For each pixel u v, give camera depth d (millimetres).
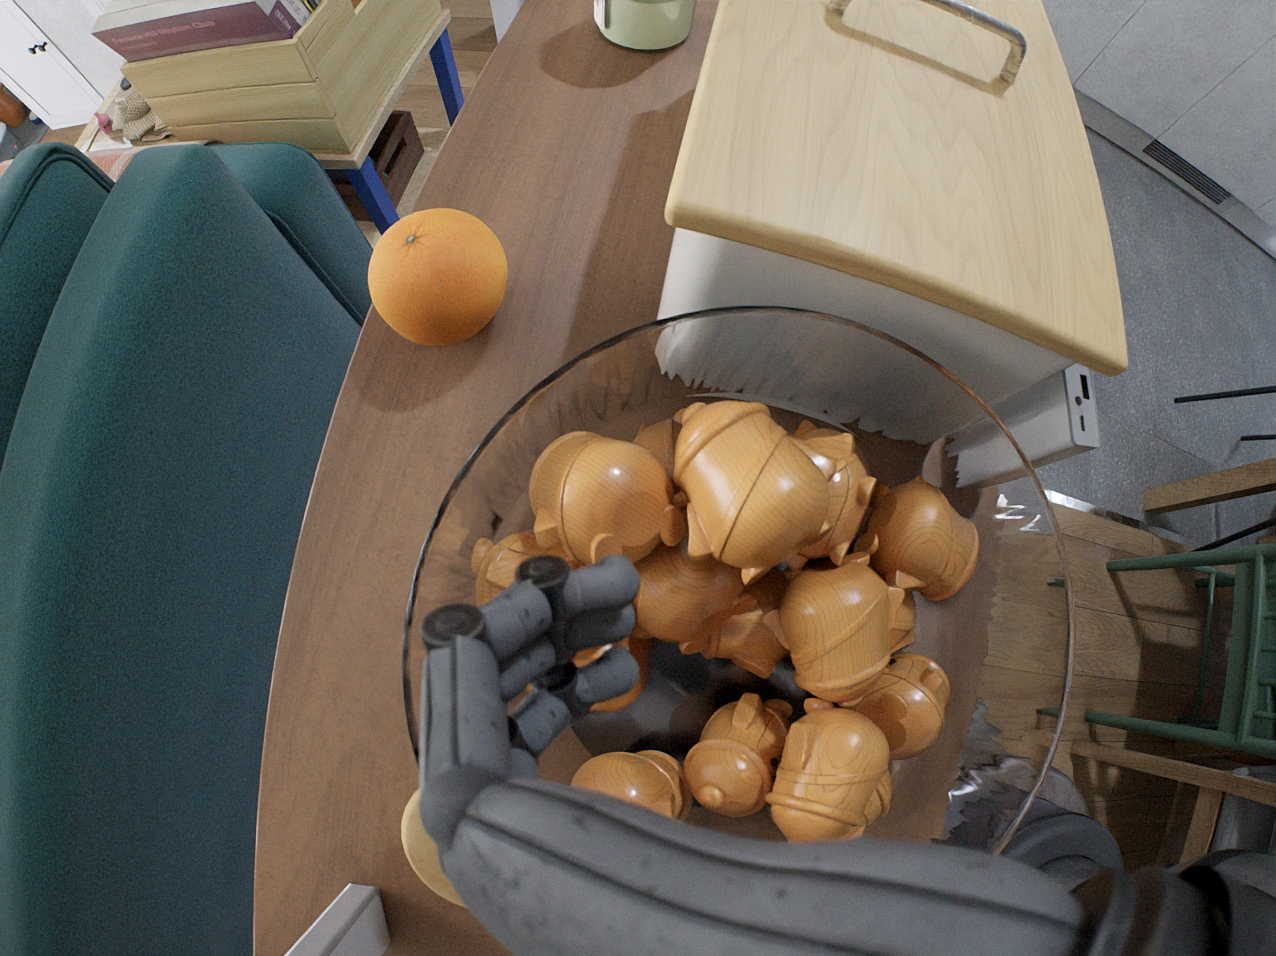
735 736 238
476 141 361
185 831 533
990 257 179
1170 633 1121
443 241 268
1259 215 1243
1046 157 193
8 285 338
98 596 399
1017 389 235
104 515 401
